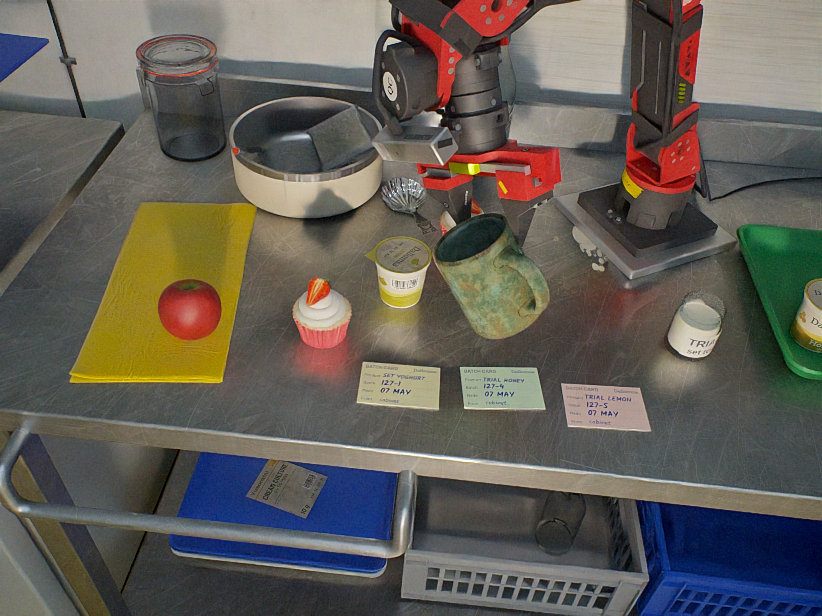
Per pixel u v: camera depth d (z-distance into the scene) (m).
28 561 1.090
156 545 1.329
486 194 1.078
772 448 0.758
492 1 0.611
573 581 1.177
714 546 1.372
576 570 1.155
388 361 0.821
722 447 0.755
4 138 1.181
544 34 1.138
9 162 1.131
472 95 0.670
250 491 1.391
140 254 0.931
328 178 0.961
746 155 1.168
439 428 0.755
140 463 1.483
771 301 0.926
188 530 0.758
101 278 0.899
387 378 0.800
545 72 1.181
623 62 1.157
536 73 1.183
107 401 0.759
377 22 1.152
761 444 0.761
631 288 0.936
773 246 1.008
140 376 0.782
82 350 0.805
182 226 0.980
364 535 1.339
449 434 0.750
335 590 1.284
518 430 0.758
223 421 0.747
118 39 1.213
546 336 0.863
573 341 0.859
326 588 1.285
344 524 1.354
